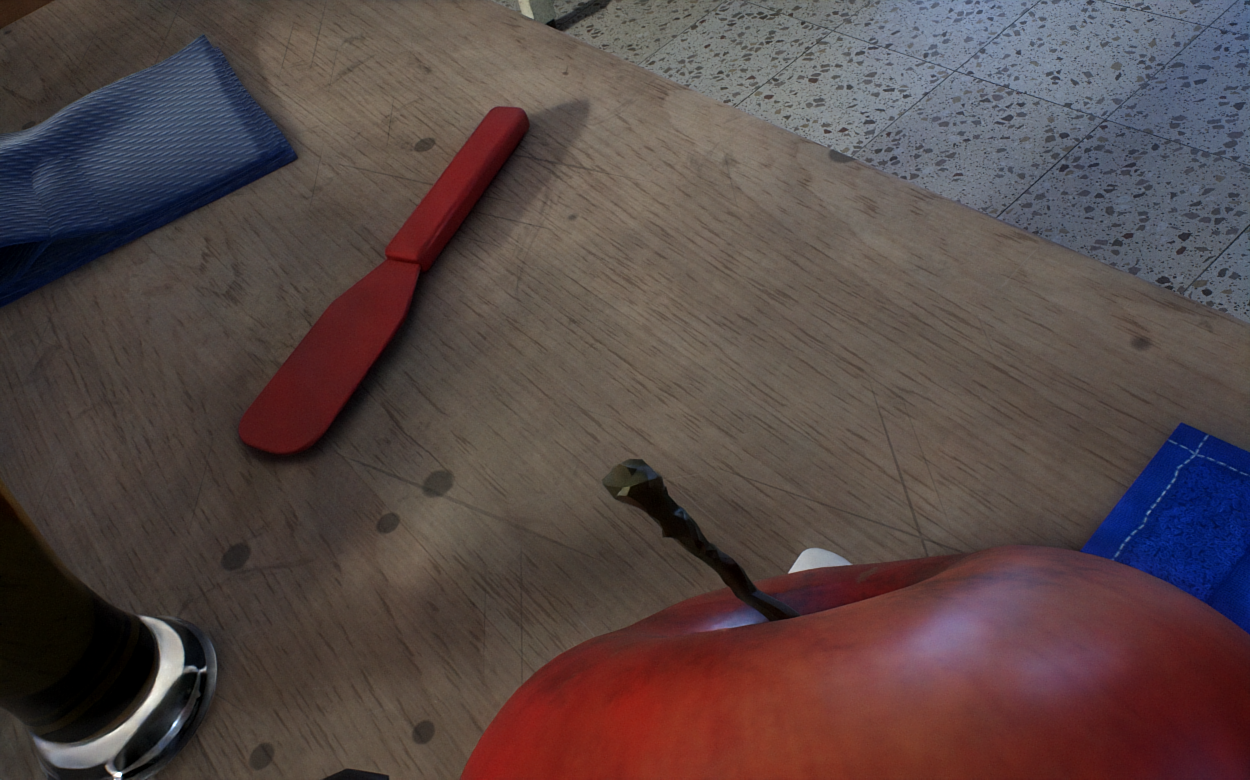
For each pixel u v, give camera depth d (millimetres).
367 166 535
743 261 421
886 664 52
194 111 603
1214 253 1502
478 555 355
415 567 358
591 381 397
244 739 330
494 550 355
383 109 569
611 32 2321
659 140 490
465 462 385
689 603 87
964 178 1730
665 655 60
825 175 443
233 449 419
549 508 361
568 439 380
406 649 337
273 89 614
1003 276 382
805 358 378
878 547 321
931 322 375
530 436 385
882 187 430
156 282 510
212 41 676
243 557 380
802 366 376
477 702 319
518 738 61
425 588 351
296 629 353
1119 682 51
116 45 706
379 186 521
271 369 447
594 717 58
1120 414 332
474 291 449
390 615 348
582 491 362
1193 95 1728
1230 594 283
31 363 490
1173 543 296
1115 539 300
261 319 471
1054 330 360
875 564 88
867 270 400
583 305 426
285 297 478
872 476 338
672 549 338
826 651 54
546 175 493
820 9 2174
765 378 377
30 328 509
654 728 54
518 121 510
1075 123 1753
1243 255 1487
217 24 691
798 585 86
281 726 330
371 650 340
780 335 389
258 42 659
